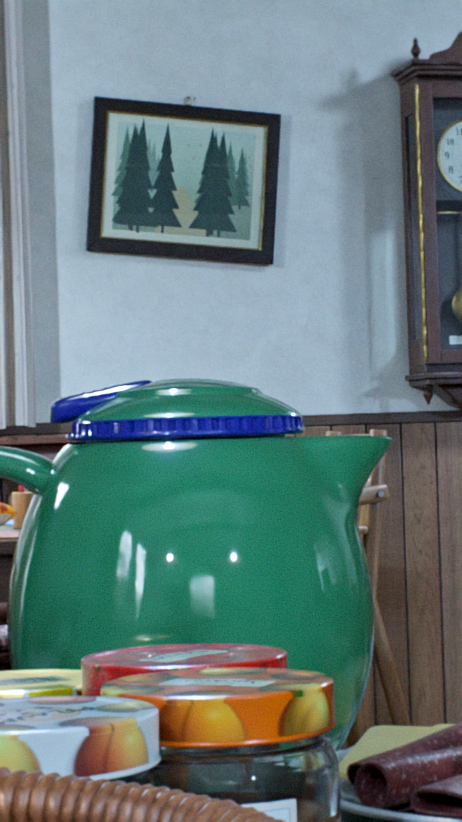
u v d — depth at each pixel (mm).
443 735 821
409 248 5159
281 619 835
